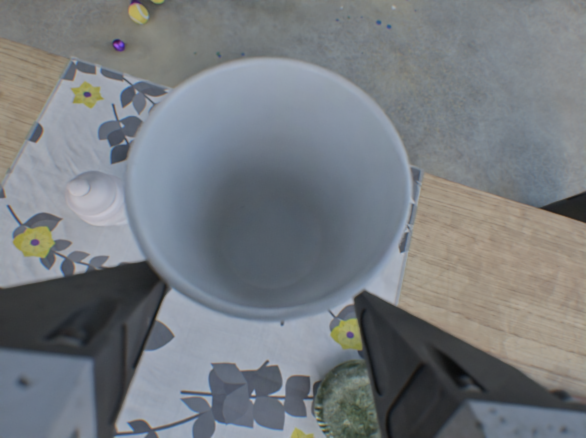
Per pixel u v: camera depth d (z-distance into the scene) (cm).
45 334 5.7
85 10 124.4
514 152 132.0
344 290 8.4
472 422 6.1
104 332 6.2
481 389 7.4
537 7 151.7
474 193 40.3
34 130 35.7
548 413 6.6
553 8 152.7
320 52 132.3
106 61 120.6
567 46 148.3
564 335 37.4
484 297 37.3
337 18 137.1
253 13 132.8
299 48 131.5
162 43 124.9
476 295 37.3
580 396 36.0
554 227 40.5
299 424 32.1
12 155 34.9
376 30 138.0
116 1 126.8
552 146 134.8
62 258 33.1
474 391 7.0
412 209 38.7
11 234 33.0
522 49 144.8
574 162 134.2
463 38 142.4
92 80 37.8
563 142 135.9
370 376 10.3
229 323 33.5
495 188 127.2
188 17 128.9
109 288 8.0
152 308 9.0
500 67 141.1
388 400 9.0
